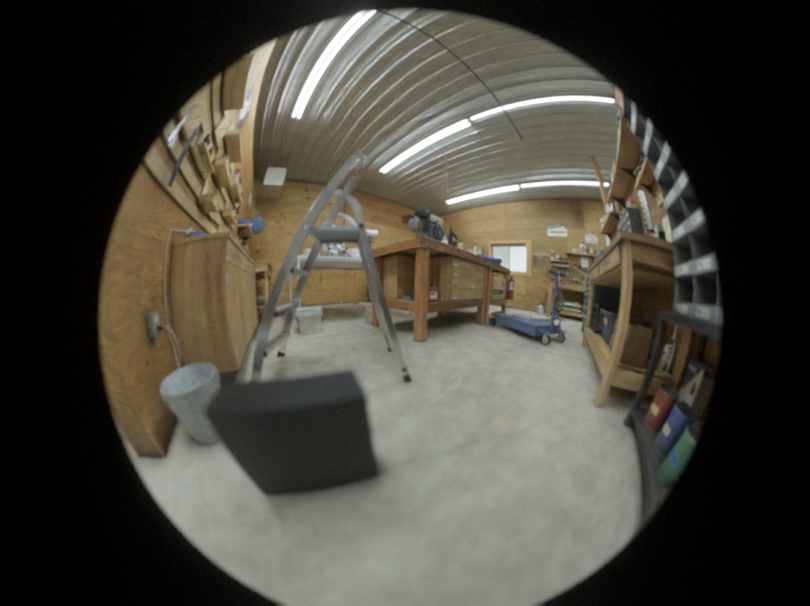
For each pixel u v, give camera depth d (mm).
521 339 1747
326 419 284
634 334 412
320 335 1732
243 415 197
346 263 2643
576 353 1240
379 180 3730
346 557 120
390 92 1013
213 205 526
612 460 202
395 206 5206
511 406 696
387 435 564
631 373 380
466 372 1066
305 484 272
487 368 1110
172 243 265
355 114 1401
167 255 245
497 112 1139
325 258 1986
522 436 502
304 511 216
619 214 766
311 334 1748
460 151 2401
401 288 1999
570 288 3044
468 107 1209
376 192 4403
